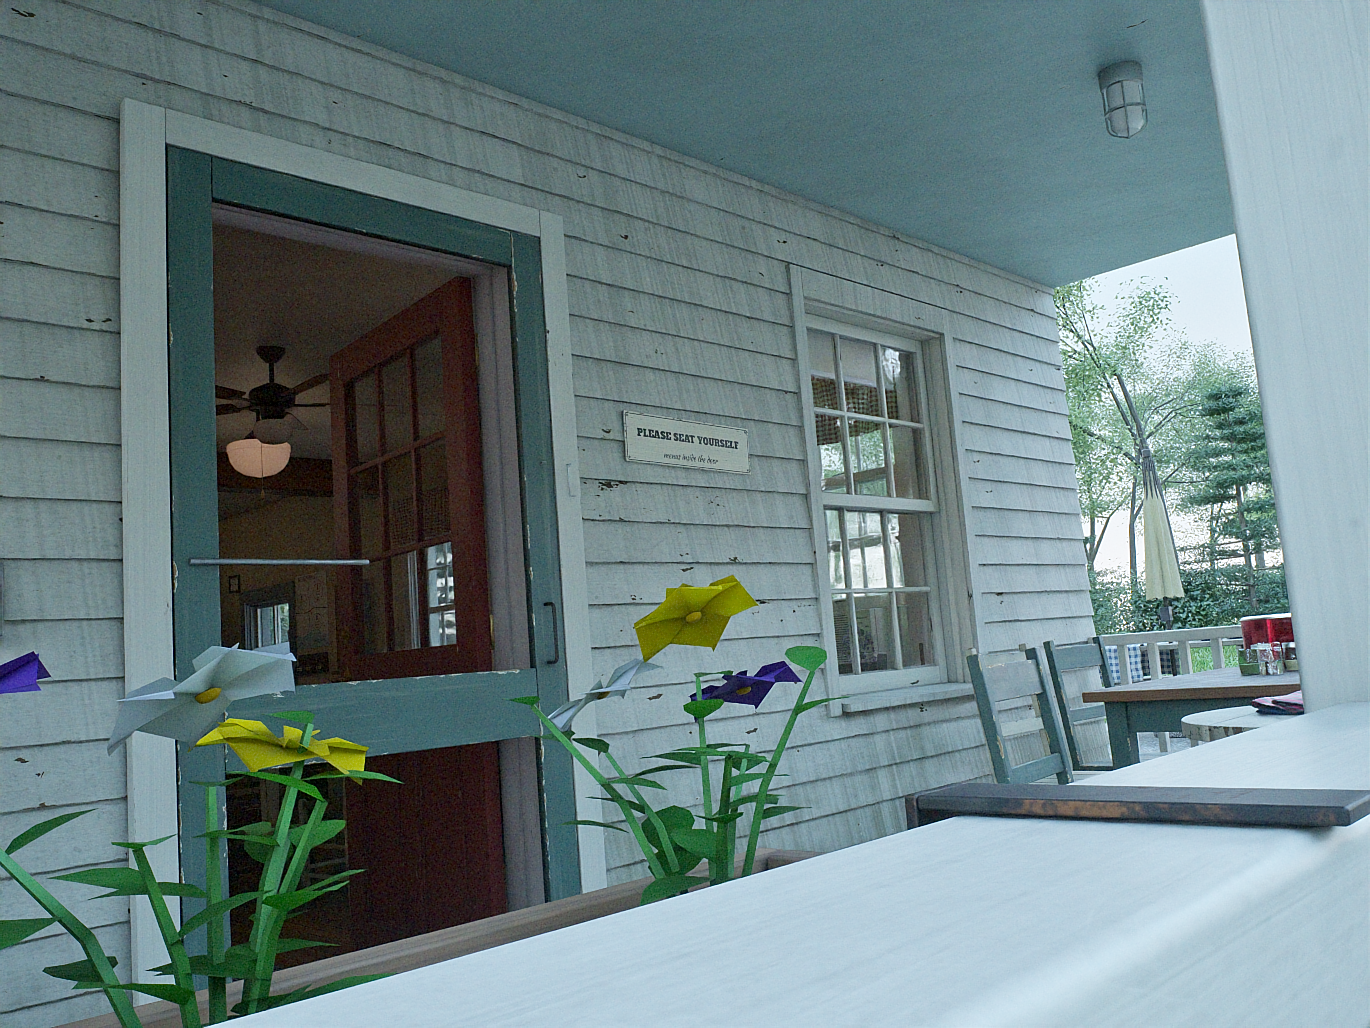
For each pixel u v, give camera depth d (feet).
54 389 6.872
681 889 1.138
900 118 10.849
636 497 10.158
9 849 0.780
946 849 0.776
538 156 9.941
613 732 9.544
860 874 0.715
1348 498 1.693
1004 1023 0.443
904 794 12.279
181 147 7.503
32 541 6.643
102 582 6.899
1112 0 9.040
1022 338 15.787
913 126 11.040
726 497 11.005
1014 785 0.950
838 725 11.676
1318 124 1.739
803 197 12.586
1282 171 1.775
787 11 8.868
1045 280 16.245
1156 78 10.408
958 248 14.628
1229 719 7.278
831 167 11.850
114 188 7.294
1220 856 0.677
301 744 0.885
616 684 1.240
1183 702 10.595
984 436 14.637
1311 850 0.712
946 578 14.022
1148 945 0.536
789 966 0.519
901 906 0.619
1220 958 0.584
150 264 7.232
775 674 1.309
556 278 9.658
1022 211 13.500
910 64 9.836
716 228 11.466
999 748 8.209
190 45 7.810
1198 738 7.131
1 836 6.317
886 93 10.330
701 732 1.214
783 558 11.433
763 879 0.724
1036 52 9.784
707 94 10.097
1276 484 1.769
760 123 10.735
